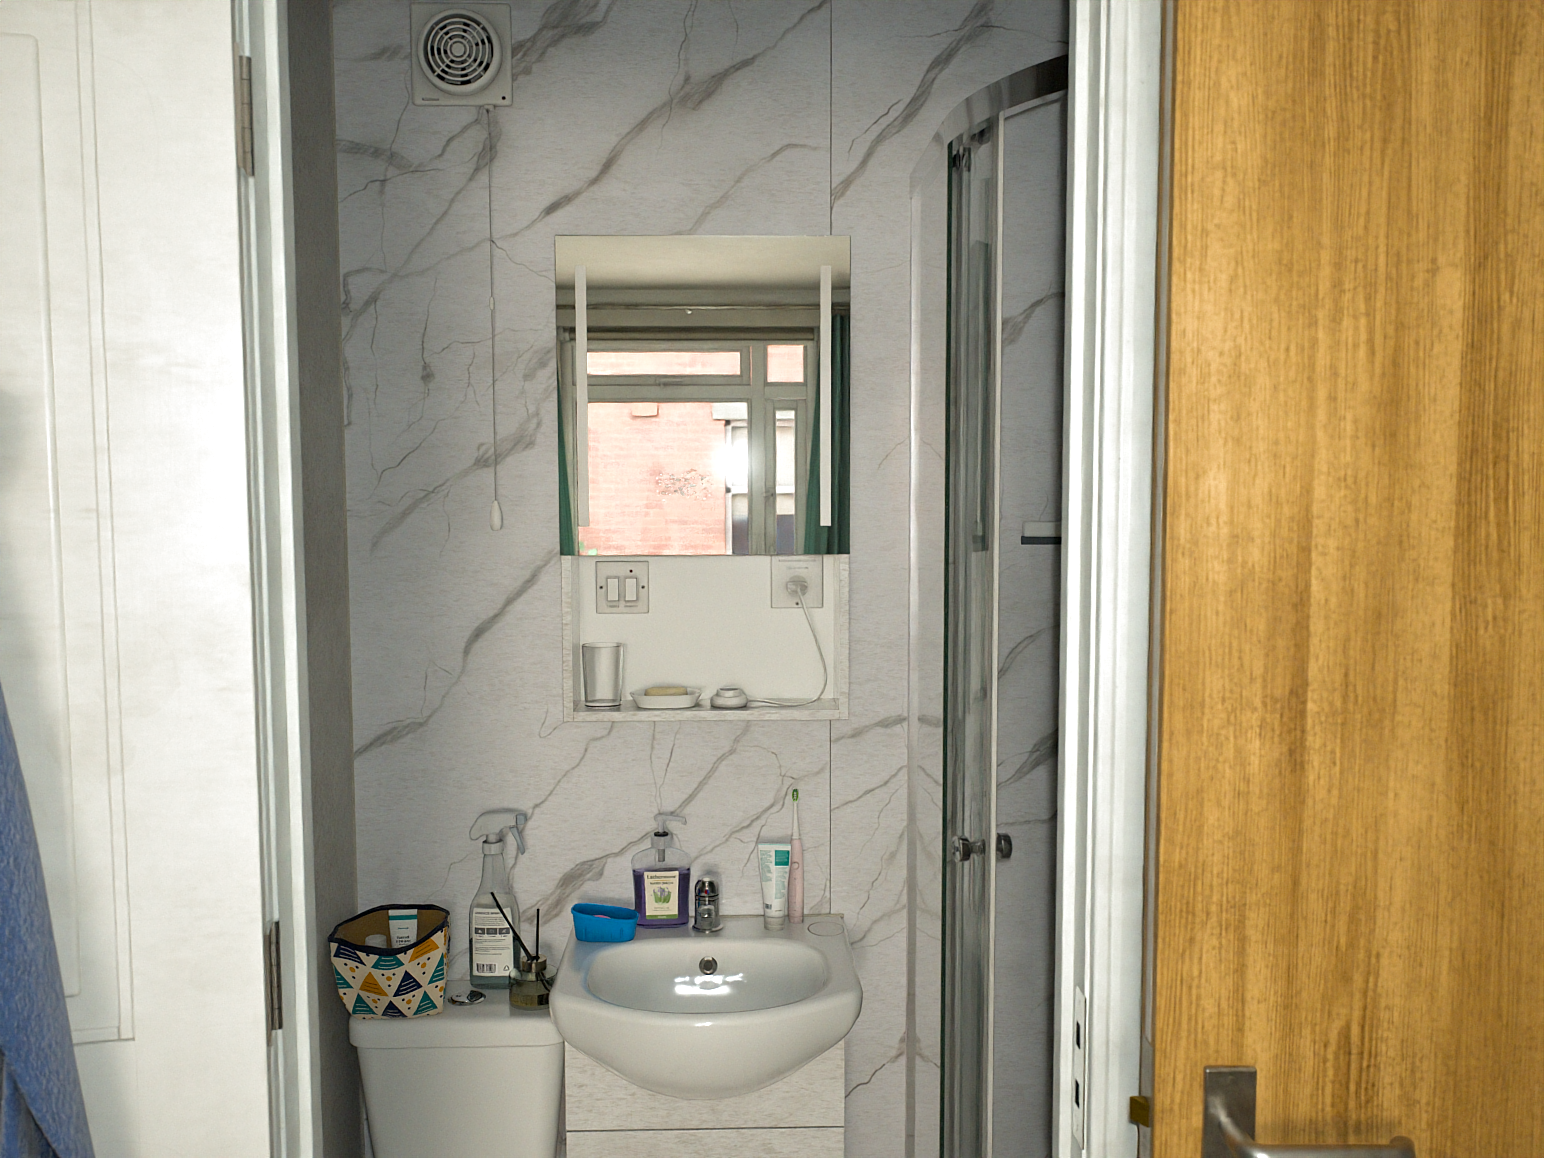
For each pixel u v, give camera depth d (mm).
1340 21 1046
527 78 2189
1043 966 2337
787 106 2205
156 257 1122
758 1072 1925
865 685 2287
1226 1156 1113
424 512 2241
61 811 1140
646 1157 2032
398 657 2259
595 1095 2022
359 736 2268
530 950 2307
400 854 2287
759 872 2308
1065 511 1288
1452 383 1068
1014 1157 2364
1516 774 1094
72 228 1112
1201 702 1090
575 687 2186
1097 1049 1263
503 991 2240
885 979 2330
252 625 1167
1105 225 1206
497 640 2262
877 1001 2333
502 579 2254
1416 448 1073
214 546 1151
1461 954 1106
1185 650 1087
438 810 2283
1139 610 1229
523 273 2214
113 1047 1163
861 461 2256
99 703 1146
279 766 1251
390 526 2241
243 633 1163
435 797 2281
